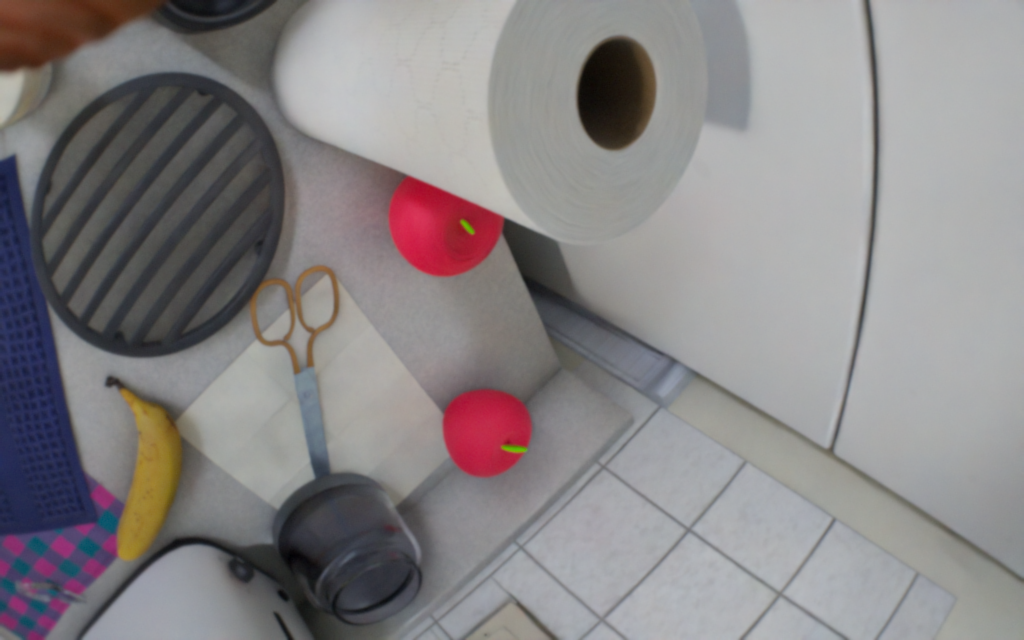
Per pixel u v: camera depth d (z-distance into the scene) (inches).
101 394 12.27
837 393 14.10
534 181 6.96
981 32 4.66
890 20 6.16
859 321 11.98
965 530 11.62
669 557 17.78
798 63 8.52
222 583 14.44
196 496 15.46
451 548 20.09
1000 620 10.19
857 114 8.20
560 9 6.03
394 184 15.87
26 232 9.21
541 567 19.25
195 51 10.58
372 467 19.73
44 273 9.54
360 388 18.04
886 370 11.78
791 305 13.55
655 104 7.74
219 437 15.32
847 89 8.01
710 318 17.13
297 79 10.61
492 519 20.40
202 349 14.02
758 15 8.41
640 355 23.92
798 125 9.62
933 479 12.12
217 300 13.81
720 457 19.57
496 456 19.42
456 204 14.18
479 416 18.95
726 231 13.80
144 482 12.78
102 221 10.78
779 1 7.78
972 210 7.09
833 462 17.78
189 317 12.78
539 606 18.12
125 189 10.91
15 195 8.60
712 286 15.93
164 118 10.33
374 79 7.91
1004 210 6.36
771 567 16.09
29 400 10.53
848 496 16.68
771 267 13.28
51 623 12.26
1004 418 8.61
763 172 11.35
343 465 18.85
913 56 6.27
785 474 18.31
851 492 16.72
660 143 8.13
